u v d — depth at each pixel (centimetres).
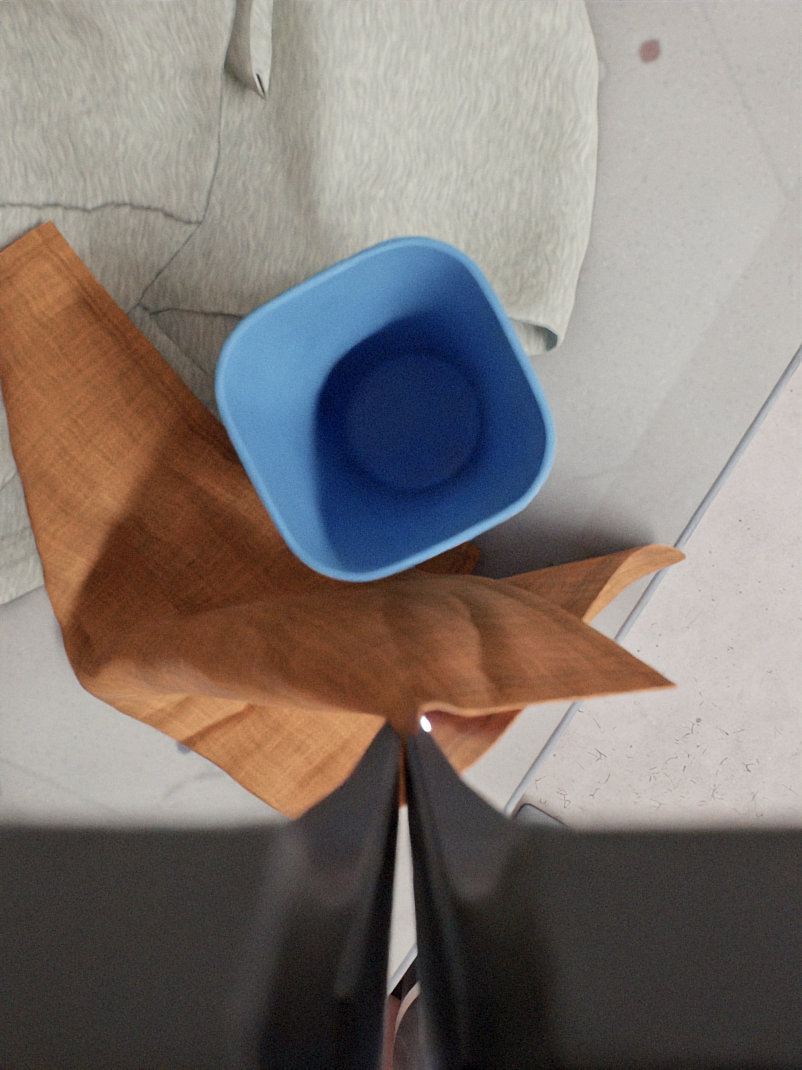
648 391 25.6
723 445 25.6
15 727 28.9
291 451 19.9
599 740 118.9
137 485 25.9
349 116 23.8
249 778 27.4
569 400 25.9
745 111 24.4
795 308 24.9
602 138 24.8
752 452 112.1
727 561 114.2
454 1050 5.7
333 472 22.8
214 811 28.6
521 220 24.6
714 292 25.1
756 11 24.0
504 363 17.9
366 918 6.6
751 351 25.2
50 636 28.4
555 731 27.2
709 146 24.6
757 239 24.8
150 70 24.2
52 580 27.2
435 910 7.2
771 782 117.4
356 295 18.2
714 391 25.4
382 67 23.5
